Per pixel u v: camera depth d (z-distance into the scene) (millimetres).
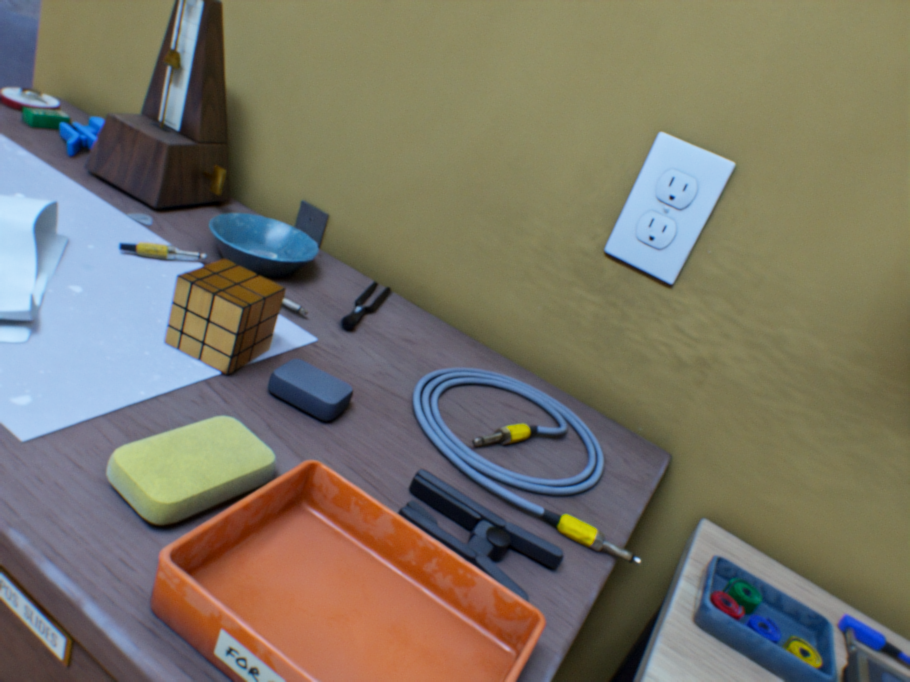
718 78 560
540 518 481
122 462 360
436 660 340
